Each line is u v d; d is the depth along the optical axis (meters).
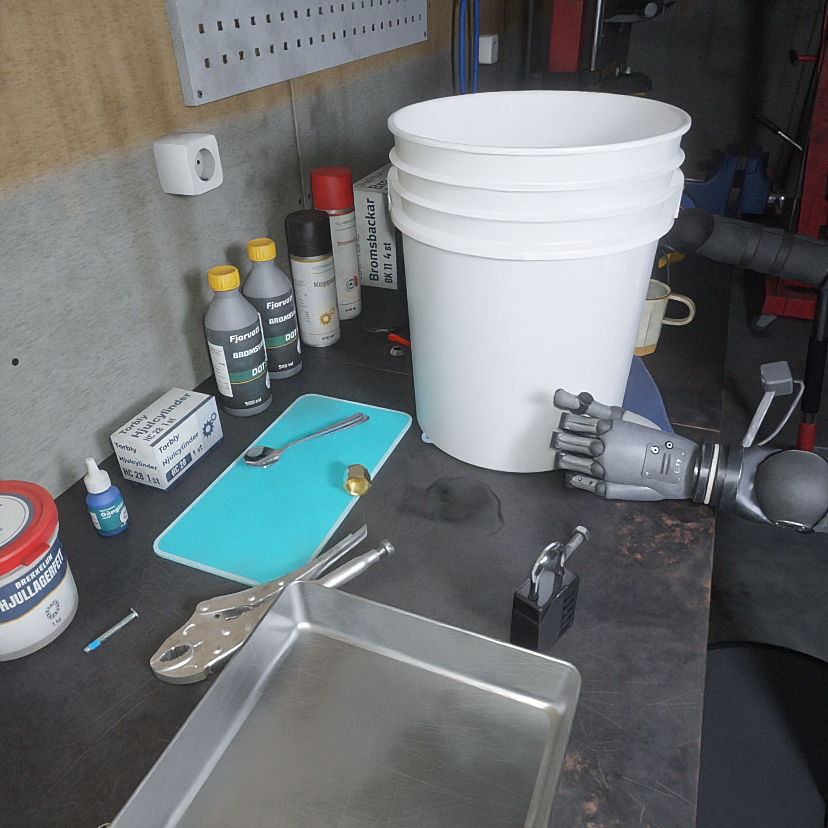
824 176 2.909
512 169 0.598
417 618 0.569
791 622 1.701
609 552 0.690
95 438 0.832
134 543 0.723
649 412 0.895
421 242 0.700
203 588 0.667
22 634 0.592
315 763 0.514
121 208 0.801
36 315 0.723
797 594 1.774
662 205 0.675
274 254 0.923
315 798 0.492
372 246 1.228
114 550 0.715
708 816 1.080
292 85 1.072
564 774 0.505
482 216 0.626
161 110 0.830
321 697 0.560
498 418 0.757
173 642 0.595
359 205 1.195
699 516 0.730
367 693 0.561
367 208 1.192
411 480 0.795
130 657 0.603
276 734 0.534
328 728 0.537
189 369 0.971
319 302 1.037
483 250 0.640
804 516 0.604
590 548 0.695
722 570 1.850
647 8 3.131
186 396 0.837
